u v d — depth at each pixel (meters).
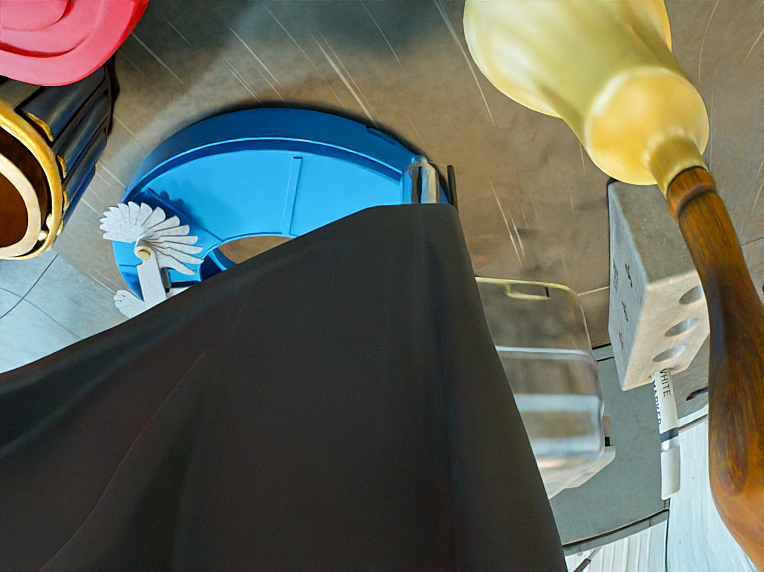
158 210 0.139
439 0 0.109
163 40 0.101
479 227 0.214
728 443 0.052
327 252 0.051
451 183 0.105
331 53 0.125
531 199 0.197
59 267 1.607
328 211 0.162
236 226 0.165
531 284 0.058
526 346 0.052
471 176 0.182
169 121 0.137
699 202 0.072
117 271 0.219
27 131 0.074
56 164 0.088
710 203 0.070
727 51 0.103
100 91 0.099
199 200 0.149
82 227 0.178
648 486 0.304
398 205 0.061
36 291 1.752
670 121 0.077
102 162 0.144
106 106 0.106
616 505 0.311
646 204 0.171
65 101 0.080
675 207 0.079
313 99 0.141
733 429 0.051
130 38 0.093
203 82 0.126
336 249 0.051
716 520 0.881
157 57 0.108
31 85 0.073
